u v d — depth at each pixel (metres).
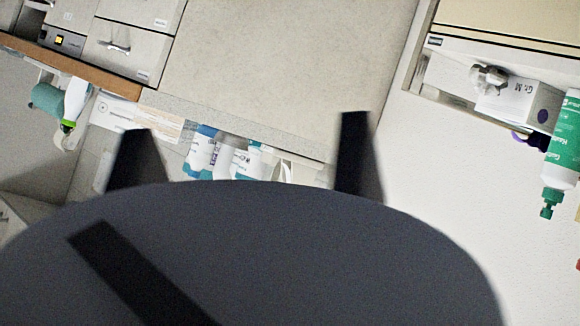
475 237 2.173
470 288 0.125
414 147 2.419
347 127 0.152
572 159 1.466
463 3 1.585
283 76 2.408
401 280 0.119
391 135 2.503
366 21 2.483
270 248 0.118
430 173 2.348
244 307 0.112
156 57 2.273
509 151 2.155
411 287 0.119
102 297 0.116
